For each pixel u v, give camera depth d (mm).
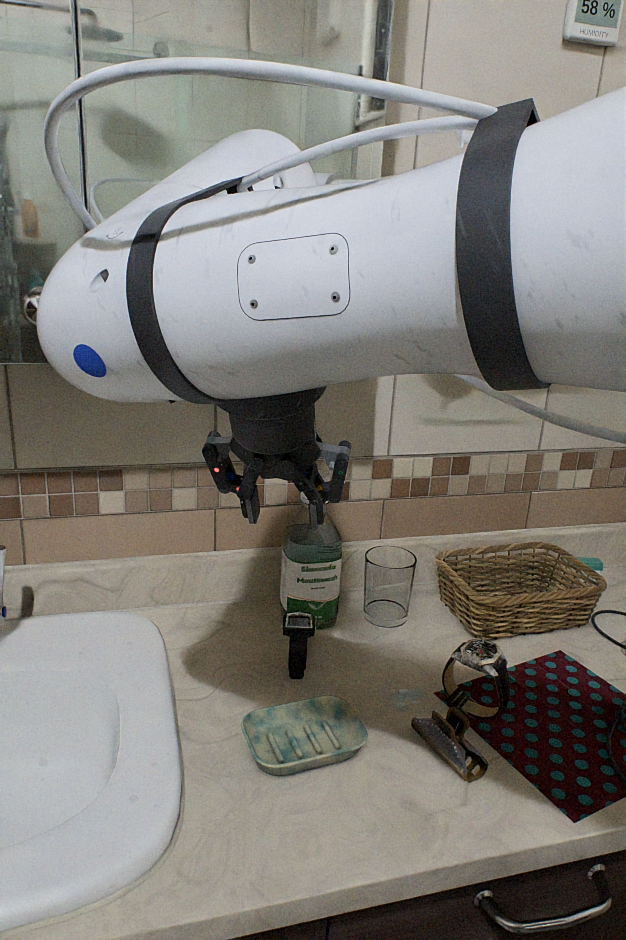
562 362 260
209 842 614
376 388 978
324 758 692
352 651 905
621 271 224
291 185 445
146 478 931
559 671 887
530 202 239
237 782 682
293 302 299
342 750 698
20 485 889
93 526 933
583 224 227
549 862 641
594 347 245
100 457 904
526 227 240
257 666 863
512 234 243
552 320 246
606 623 1008
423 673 868
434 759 727
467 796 681
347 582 1052
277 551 1013
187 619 956
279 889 574
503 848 625
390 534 1066
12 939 523
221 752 719
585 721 797
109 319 347
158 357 342
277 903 563
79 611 949
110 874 556
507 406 1046
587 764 731
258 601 1012
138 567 951
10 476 881
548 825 653
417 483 1048
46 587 925
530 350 262
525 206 240
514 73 885
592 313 236
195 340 328
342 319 294
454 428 1034
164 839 595
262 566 1003
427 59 850
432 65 854
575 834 645
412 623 978
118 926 537
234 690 816
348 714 760
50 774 817
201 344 328
